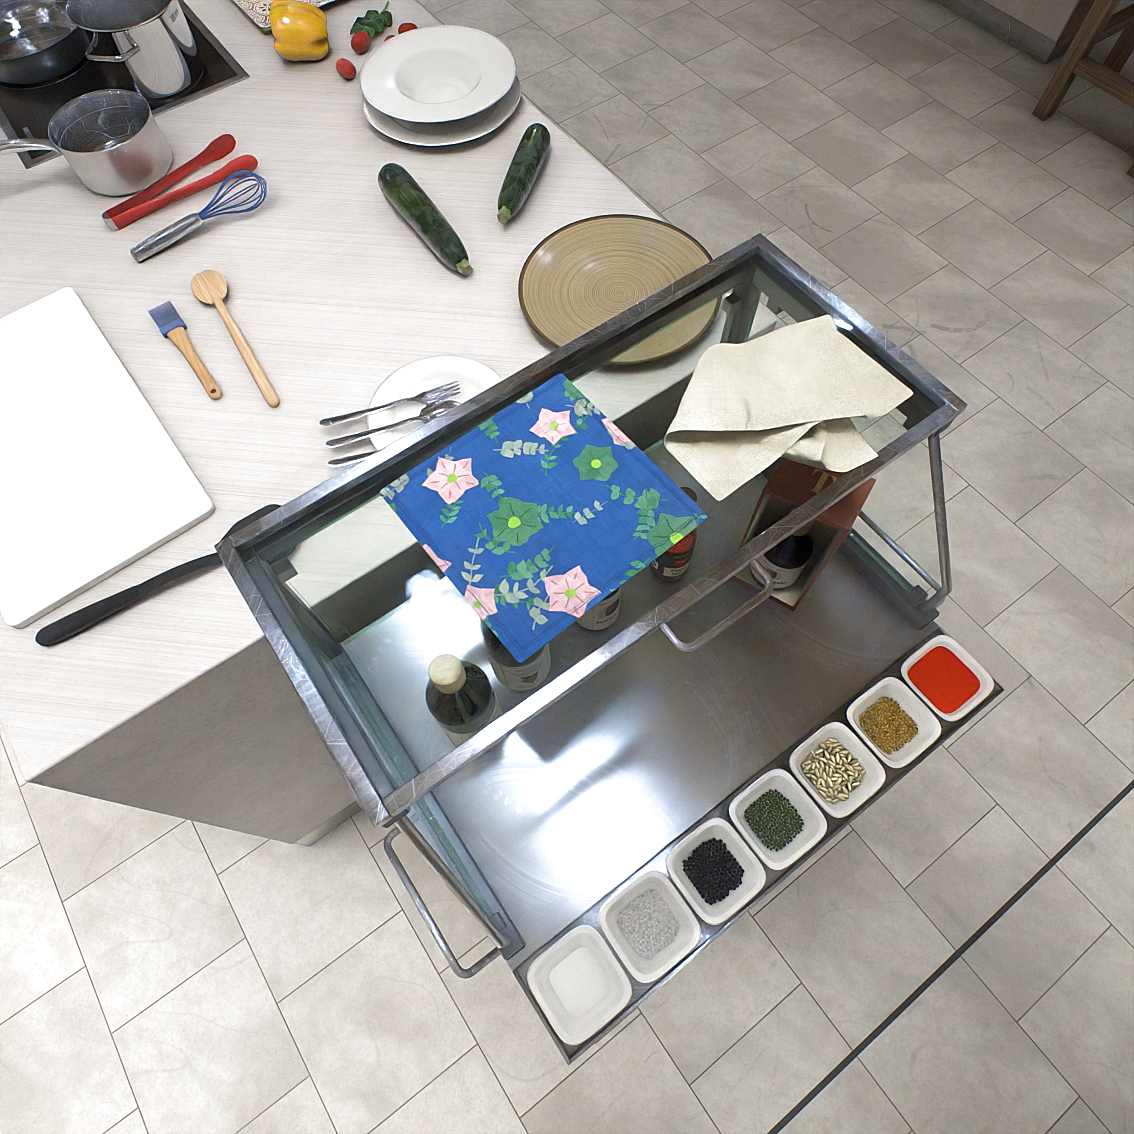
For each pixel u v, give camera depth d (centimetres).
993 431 207.6
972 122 266.1
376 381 103.5
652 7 302.2
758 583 93.4
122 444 98.1
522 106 129.6
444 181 121.5
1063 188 250.0
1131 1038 144.6
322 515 67.4
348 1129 141.0
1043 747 169.3
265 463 97.9
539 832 82.1
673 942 77.4
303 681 58.8
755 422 66.2
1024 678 176.4
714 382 67.5
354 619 97.6
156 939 156.0
